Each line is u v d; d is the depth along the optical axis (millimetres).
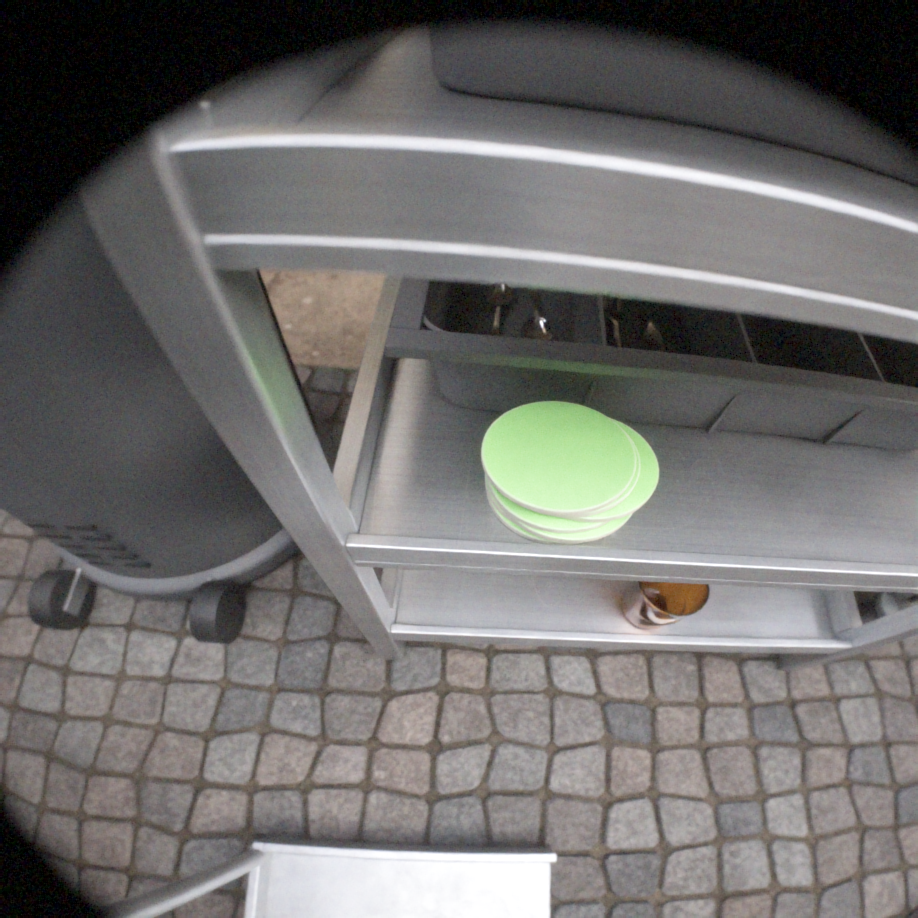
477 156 110
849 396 363
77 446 405
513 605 627
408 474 401
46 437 381
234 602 681
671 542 395
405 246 134
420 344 334
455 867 592
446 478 402
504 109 191
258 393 188
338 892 564
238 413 199
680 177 113
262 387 187
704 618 645
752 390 392
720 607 655
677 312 531
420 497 392
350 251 134
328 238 132
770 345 522
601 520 355
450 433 425
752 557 361
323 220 125
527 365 346
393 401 435
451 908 569
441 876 586
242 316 162
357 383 396
